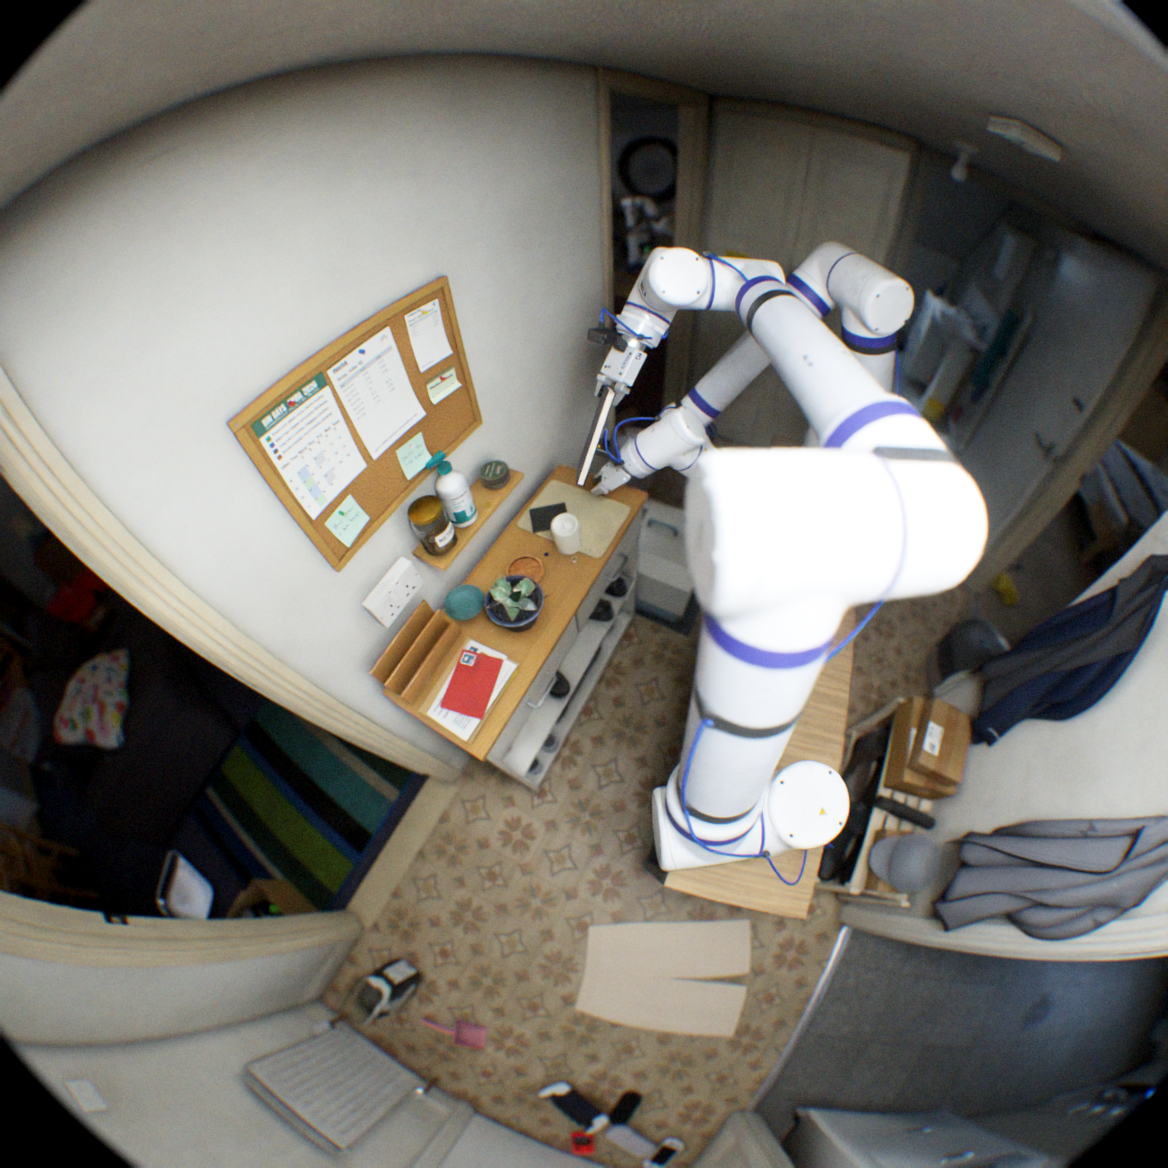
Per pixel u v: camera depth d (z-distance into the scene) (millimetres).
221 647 571
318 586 759
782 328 510
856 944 1163
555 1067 949
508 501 1315
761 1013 1048
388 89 391
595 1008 1106
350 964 1147
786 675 361
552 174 829
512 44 425
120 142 132
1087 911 301
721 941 1245
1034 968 824
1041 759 717
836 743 946
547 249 964
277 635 693
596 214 1066
